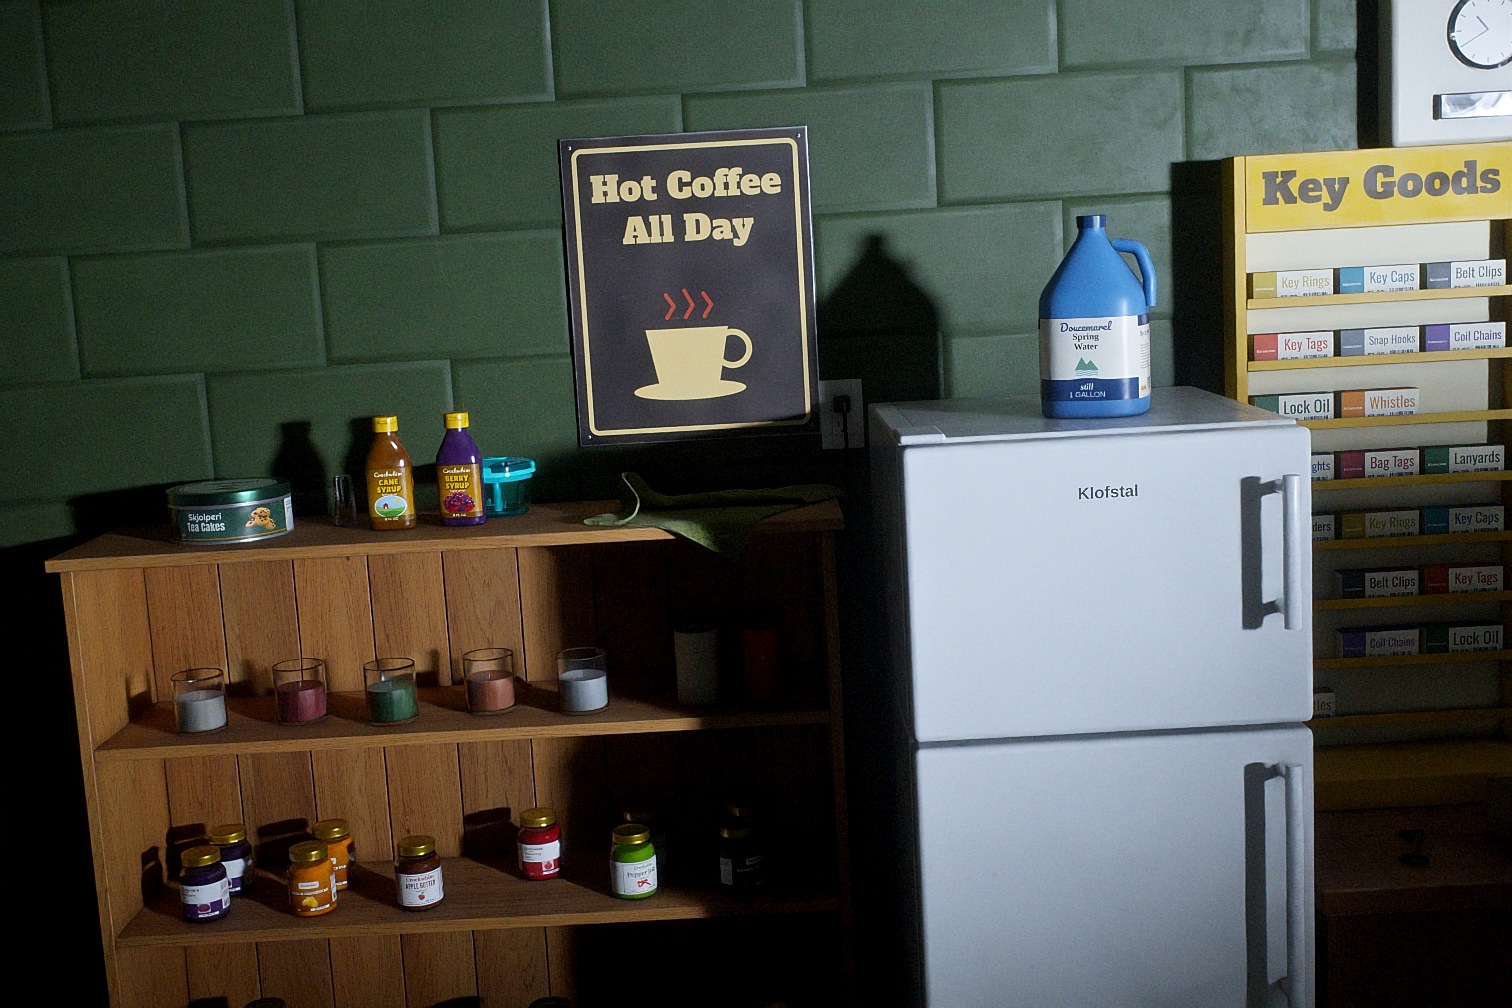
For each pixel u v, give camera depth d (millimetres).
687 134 2756
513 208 2778
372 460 2624
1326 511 2775
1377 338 2702
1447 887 2360
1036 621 2222
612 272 2787
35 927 2948
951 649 2227
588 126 2760
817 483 2846
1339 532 2757
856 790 2923
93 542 2687
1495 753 2752
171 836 2912
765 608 2860
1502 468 2731
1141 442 2190
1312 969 2294
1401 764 2723
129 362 2812
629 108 2756
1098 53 2747
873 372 2819
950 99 2756
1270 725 2272
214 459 2839
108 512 2849
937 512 2201
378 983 2952
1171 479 2196
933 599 2218
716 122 2760
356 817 2909
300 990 2954
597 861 2857
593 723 2596
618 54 2744
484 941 2942
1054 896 2276
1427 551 2795
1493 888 2361
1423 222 2668
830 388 2819
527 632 2864
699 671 2653
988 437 2252
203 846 2720
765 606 2859
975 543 2207
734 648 2869
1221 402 2496
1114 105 2758
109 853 2639
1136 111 2760
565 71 2748
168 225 2781
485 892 2745
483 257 2790
